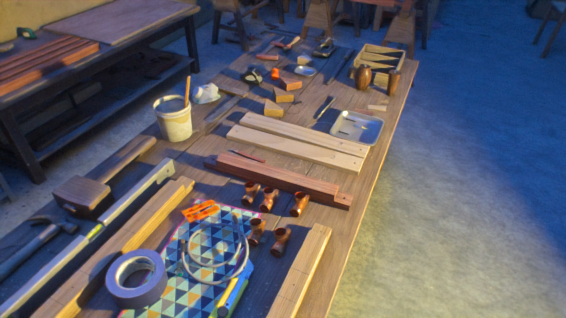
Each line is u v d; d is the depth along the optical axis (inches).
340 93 58.95
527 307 62.57
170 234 36.13
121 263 31.04
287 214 38.54
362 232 74.38
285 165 44.71
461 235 74.40
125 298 28.71
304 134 48.86
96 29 96.06
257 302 30.80
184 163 44.55
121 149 46.37
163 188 38.60
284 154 46.37
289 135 48.63
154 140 45.85
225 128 50.53
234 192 40.89
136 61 120.13
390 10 156.90
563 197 83.72
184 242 34.84
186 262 33.47
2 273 31.42
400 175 88.27
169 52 128.07
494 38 160.15
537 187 86.13
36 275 30.00
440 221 77.19
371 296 63.45
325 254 34.73
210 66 131.86
